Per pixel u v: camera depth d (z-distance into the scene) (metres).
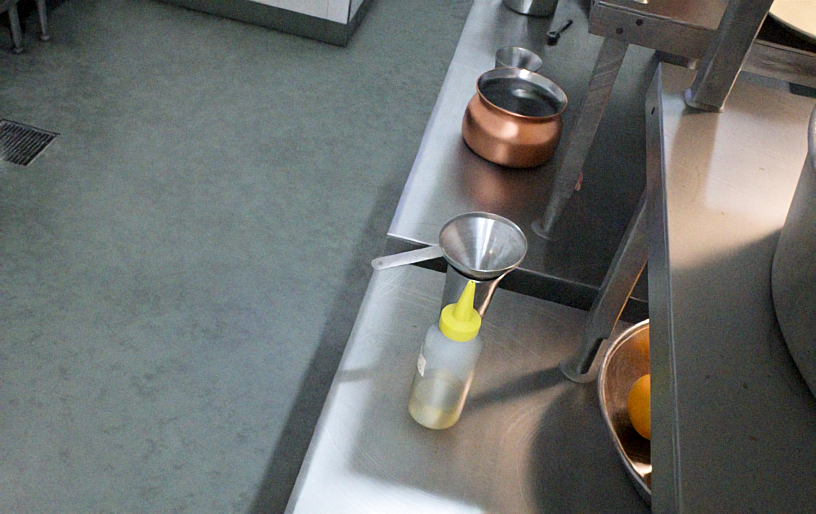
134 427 1.863
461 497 0.851
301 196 2.564
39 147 2.551
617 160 1.370
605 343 1.048
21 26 3.057
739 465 0.447
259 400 1.970
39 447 1.791
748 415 0.475
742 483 0.439
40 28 2.975
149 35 3.146
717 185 0.650
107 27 3.144
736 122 0.730
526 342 1.029
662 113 0.723
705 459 0.447
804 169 0.518
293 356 2.085
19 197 2.369
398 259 0.911
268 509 1.763
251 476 1.816
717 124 0.722
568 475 0.891
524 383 0.979
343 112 2.952
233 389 1.982
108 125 2.686
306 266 2.335
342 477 0.847
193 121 2.774
